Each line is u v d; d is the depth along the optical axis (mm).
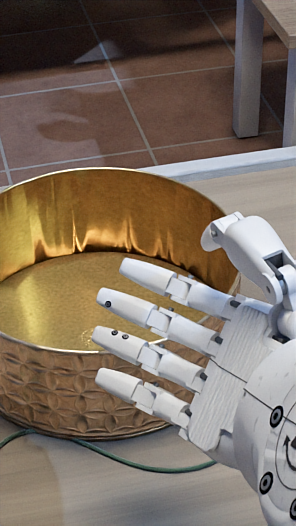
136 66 2645
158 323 604
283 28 1896
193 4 2905
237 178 967
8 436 734
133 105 2506
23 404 729
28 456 724
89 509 690
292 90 1996
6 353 707
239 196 946
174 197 831
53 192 842
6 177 2291
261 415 424
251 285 856
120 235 874
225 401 519
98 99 2528
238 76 2307
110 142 2388
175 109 2490
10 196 822
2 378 726
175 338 594
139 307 608
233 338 536
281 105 2502
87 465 718
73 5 2909
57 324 819
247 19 2211
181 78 2599
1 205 820
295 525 372
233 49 2709
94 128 2432
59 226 863
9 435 736
